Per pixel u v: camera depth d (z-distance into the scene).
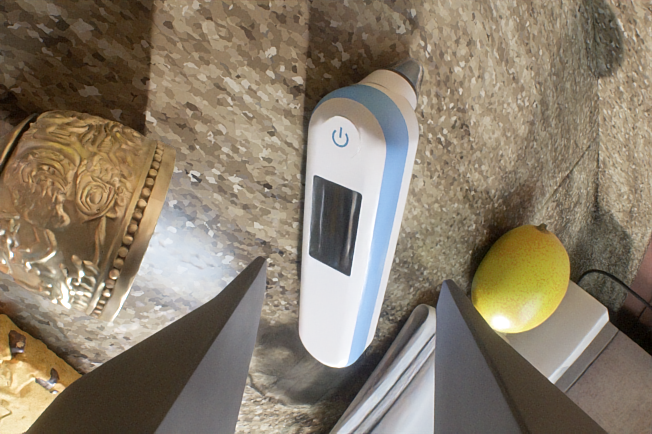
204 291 0.170
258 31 0.120
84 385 0.056
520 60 0.195
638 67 0.208
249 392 0.234
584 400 0.577
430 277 0.269
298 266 0.192
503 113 0.212
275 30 0.123
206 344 0.073
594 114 0.283
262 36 0.122
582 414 0.058
